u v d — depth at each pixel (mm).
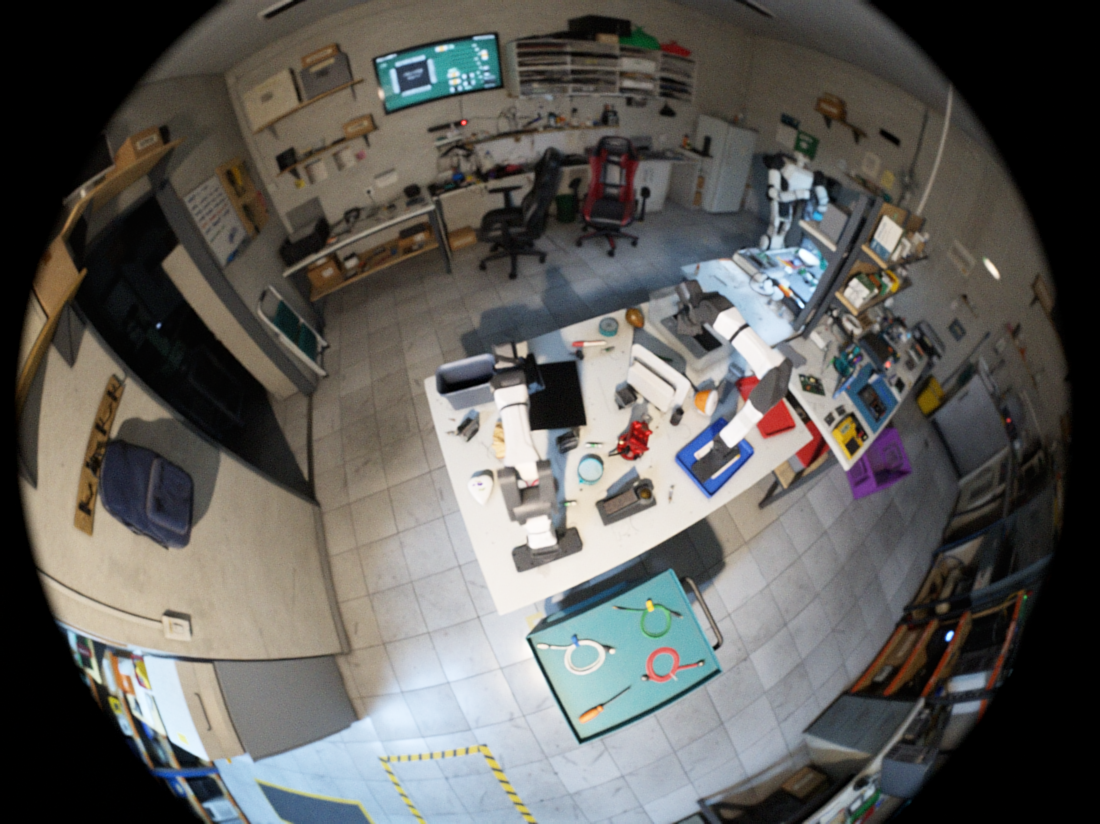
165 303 1728
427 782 928
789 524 1578
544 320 2489
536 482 1012
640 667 722
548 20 1389
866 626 1112
